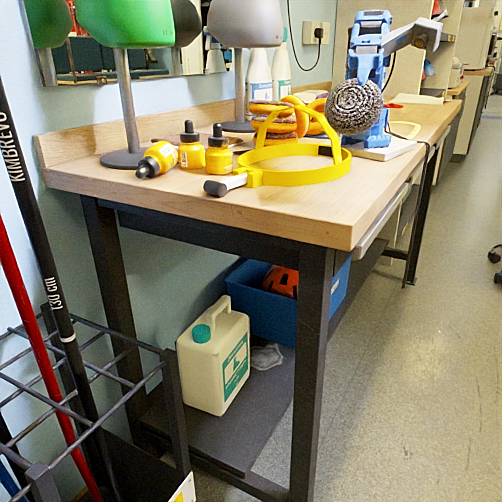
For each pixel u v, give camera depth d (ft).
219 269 4.849
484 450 4.104
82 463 2.384
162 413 3.707
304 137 3.418
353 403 4.649
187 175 2.403
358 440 4.211
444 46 9.330
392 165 2.599
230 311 3.824
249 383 4.036
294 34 5.270
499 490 3.733
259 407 3.767
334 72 6.691
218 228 2.323
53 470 3.230
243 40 3.275
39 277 2.760
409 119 4.266
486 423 4.398
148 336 3.930
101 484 3.633
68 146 2.664
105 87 2.904
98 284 3.234
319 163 2.647
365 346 5.536
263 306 4.437
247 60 4.434
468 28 12.657
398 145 2.873
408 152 2.921
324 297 2.180
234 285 4.509
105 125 2.886
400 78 6.269
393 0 5.909
